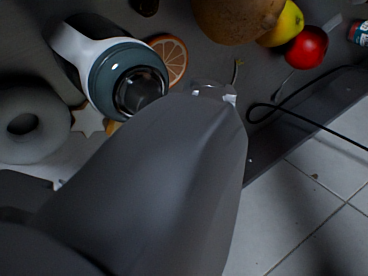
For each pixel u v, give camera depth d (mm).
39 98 291
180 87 430
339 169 530
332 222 463
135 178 68
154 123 85
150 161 71
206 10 316
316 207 487
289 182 531
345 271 410
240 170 104
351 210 471
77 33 228
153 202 64
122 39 235
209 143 79
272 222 482
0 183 95
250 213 501
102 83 220
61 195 68
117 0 316
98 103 232
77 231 58
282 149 567
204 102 103
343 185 506
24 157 311
